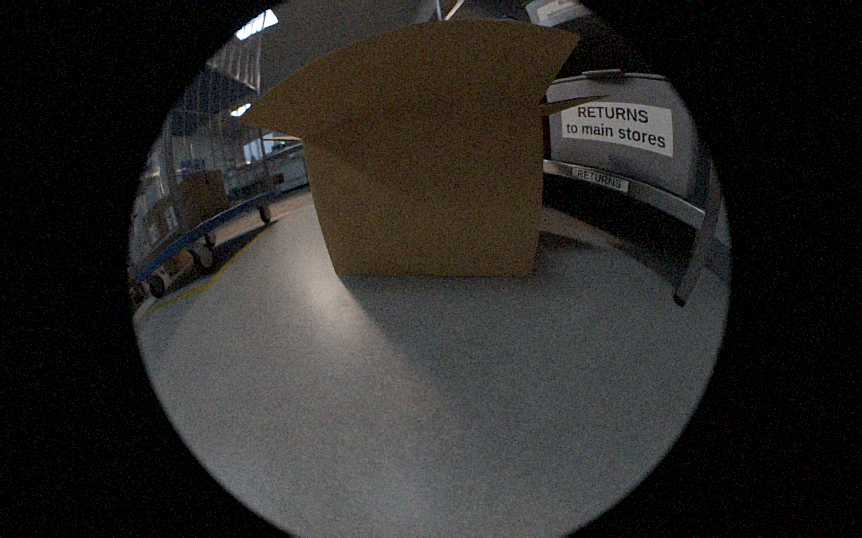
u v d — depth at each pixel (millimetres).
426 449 105
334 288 295
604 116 220
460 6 298
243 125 3056
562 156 384
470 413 128
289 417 118
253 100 2175
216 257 589
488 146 192
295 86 97
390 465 93
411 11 1138
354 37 1576
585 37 129
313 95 121
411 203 245
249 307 262
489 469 85
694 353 69
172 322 200
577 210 544
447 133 192
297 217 865
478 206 232
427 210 246
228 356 165
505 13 302
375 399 144
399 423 125
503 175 207
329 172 236
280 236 617
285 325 226
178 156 1284
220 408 97
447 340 196
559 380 135
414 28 63
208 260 425
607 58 163
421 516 56
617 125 203
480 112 172
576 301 213
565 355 155
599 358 139
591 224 433
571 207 575
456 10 329
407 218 257
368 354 187
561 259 301
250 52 757
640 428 59
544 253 324
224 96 386
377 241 283
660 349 109
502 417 120
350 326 223
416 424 124
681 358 81
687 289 122
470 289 264
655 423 52
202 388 107
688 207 103
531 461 82
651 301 172
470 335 198
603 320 176
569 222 450
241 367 155
